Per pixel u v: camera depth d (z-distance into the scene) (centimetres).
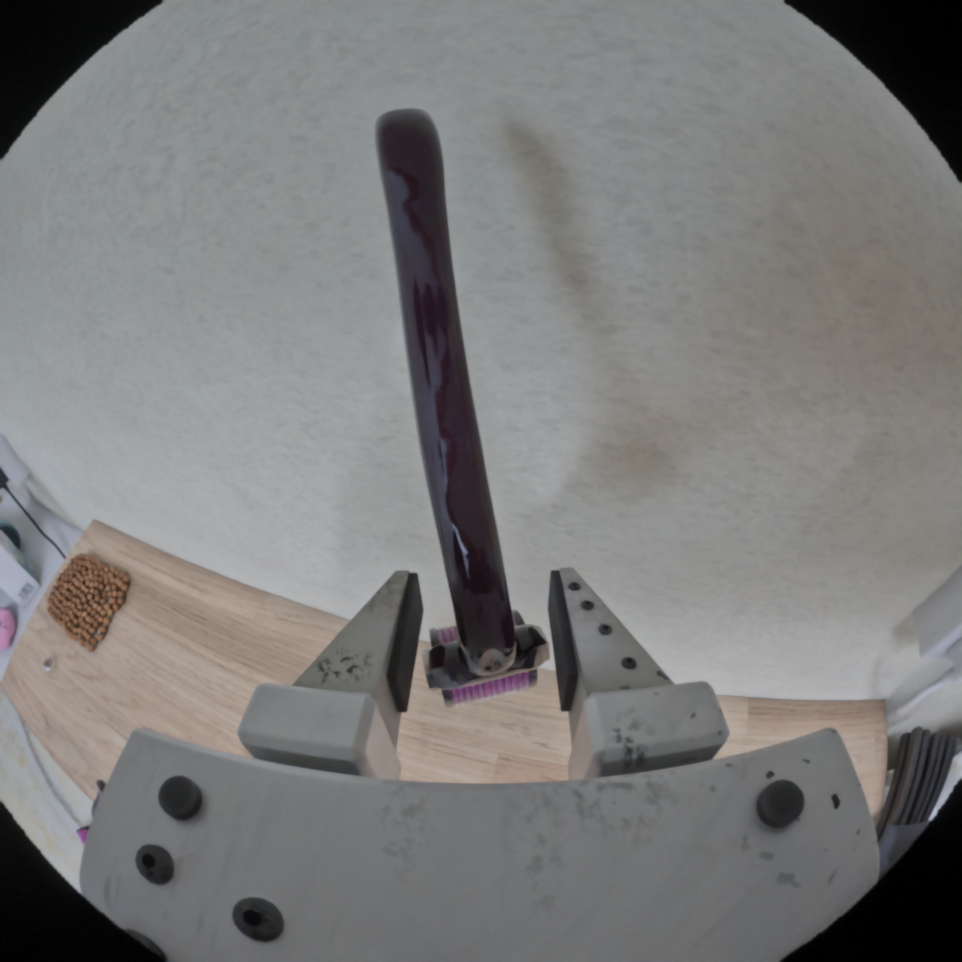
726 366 12.0
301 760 5.3
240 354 17.1
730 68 5.9
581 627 7.6
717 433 13.9
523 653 8.6
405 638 8.0
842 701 28.4
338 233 12.1
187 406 20.9
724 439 14.0
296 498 24.4
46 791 20.4
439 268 7.0
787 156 7.0
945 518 12.3
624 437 15.3
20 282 16.4
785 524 15.9
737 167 7.8
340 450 20.1
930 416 9.9
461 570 7.9
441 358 7.6
